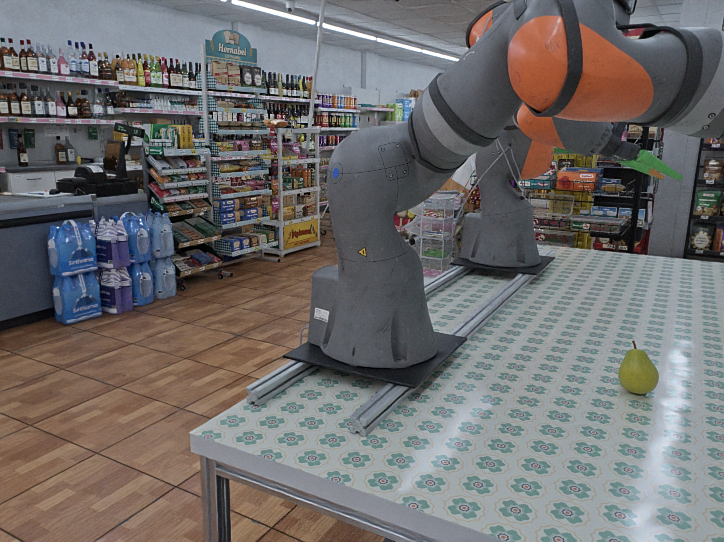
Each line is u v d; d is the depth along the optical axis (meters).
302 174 6.245
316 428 0.968
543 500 0.793
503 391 1.113
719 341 1.398
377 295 1.117
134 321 4.054
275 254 6.188
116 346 3.602
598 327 1.479
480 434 0.957
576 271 2.051
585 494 0.808
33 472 2.319
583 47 0.741
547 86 0.761
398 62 11.743
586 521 0.754
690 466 0.882
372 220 1.077
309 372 1.173
